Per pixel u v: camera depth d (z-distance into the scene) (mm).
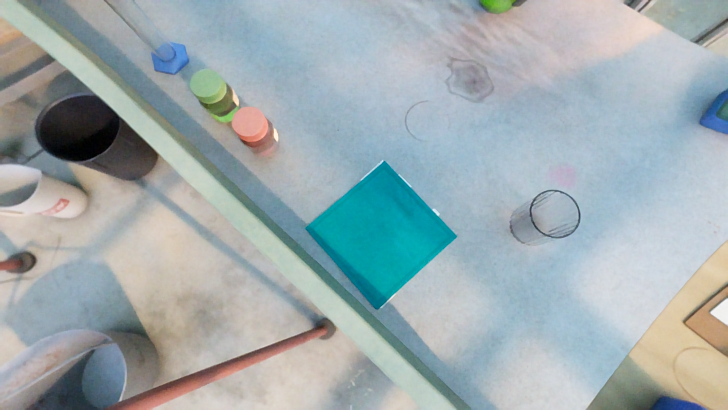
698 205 631
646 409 661
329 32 703
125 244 1480
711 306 692
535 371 579
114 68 690
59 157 1280
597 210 630
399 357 348
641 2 981
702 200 633
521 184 640
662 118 663
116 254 1472
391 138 659
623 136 657
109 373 1382
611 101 671
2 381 1191
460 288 606
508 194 637
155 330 1413
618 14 706
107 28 706
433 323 595
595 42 695
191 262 1464
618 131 659
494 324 594
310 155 654
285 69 688
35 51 1649
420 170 647
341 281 609
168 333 1410
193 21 710
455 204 634
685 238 620
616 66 685
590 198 635
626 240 620
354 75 685
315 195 639
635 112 666
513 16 708
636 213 629
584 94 674
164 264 1463
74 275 1457
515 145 655
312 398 1361
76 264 1466
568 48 693
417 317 597
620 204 632
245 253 1470
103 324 1419
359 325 354
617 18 704
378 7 713
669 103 669
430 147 655
